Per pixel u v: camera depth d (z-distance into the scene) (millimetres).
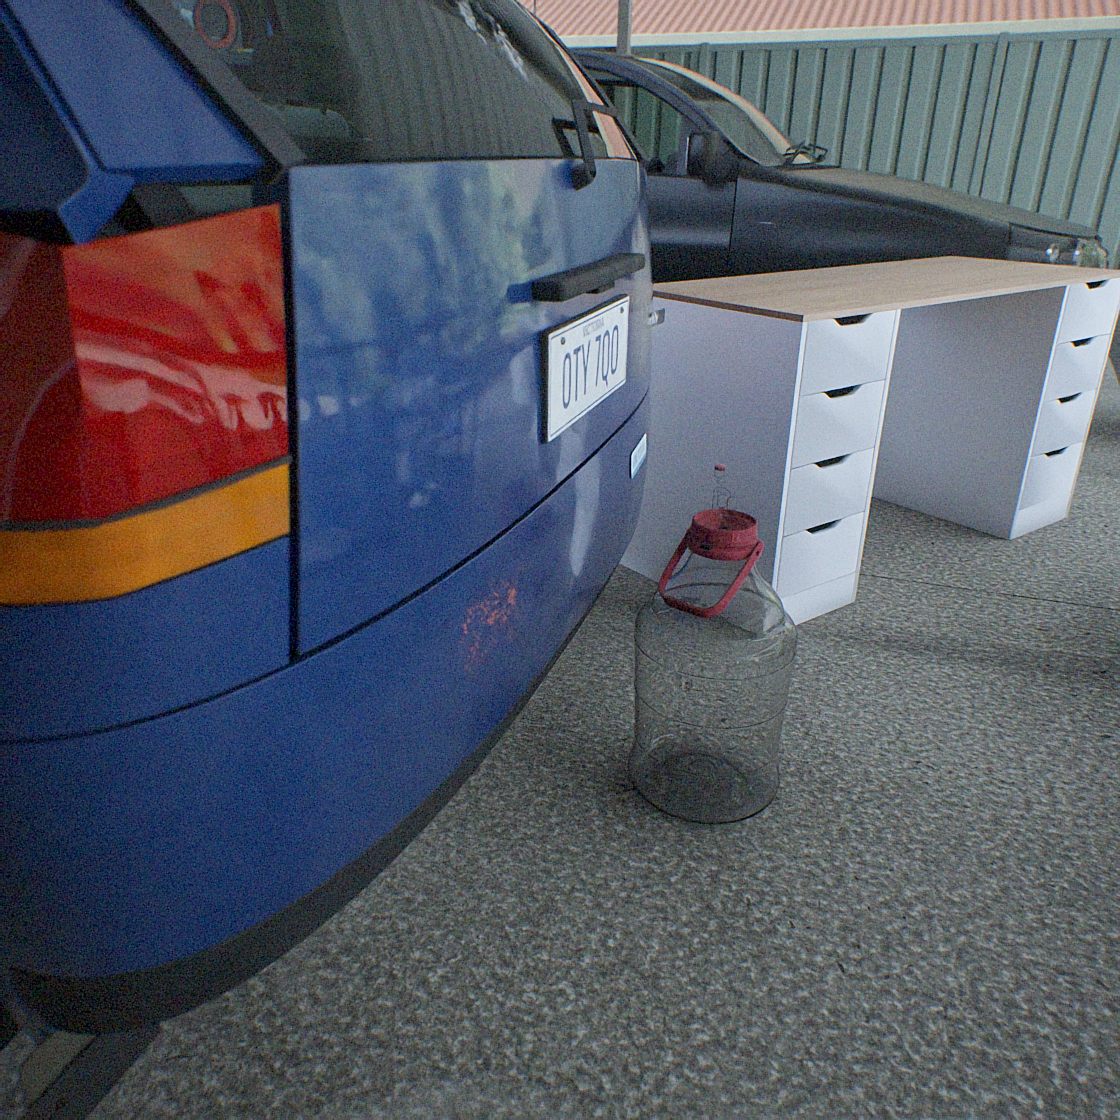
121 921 819
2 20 631
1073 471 2951
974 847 1580
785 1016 1265
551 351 1165
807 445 2105
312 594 841
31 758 736
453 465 993
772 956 1357
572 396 1271
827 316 2004
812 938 1389
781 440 2077
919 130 6951
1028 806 1683
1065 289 2564
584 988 1299
